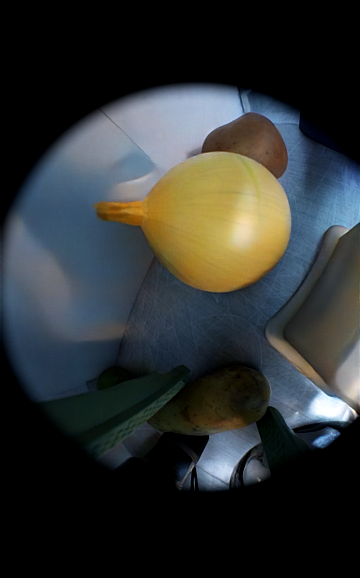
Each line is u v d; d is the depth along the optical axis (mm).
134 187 91
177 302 131
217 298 112
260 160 57
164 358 131
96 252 97
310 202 77
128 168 75
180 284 132
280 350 73
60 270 73
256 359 88
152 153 79
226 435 82
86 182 57
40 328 66
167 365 128
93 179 60
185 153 103
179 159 103
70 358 105
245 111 93
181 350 122
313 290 64
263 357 86
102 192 72
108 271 117
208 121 85
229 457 71
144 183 96
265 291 93
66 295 85
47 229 51
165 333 134
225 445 78
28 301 53
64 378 100
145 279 159
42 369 70
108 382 110
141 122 50
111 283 127
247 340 95
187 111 63
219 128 54
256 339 91
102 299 124
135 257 138
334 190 63
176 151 93
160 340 136
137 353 153
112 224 96
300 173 80
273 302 89
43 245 53
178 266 53
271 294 91
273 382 77
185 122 73
